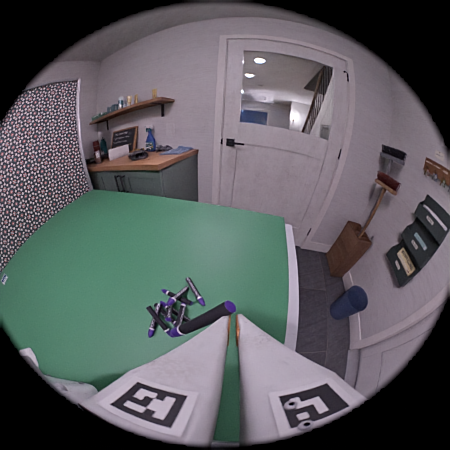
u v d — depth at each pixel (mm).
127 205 671
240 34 318
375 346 318
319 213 1160
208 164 1202
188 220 586
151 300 311
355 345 469
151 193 890
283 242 502
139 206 664
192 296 334
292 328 259
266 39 318
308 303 943
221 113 882
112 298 293
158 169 733
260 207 1338
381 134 507
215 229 548
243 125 920
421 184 261
